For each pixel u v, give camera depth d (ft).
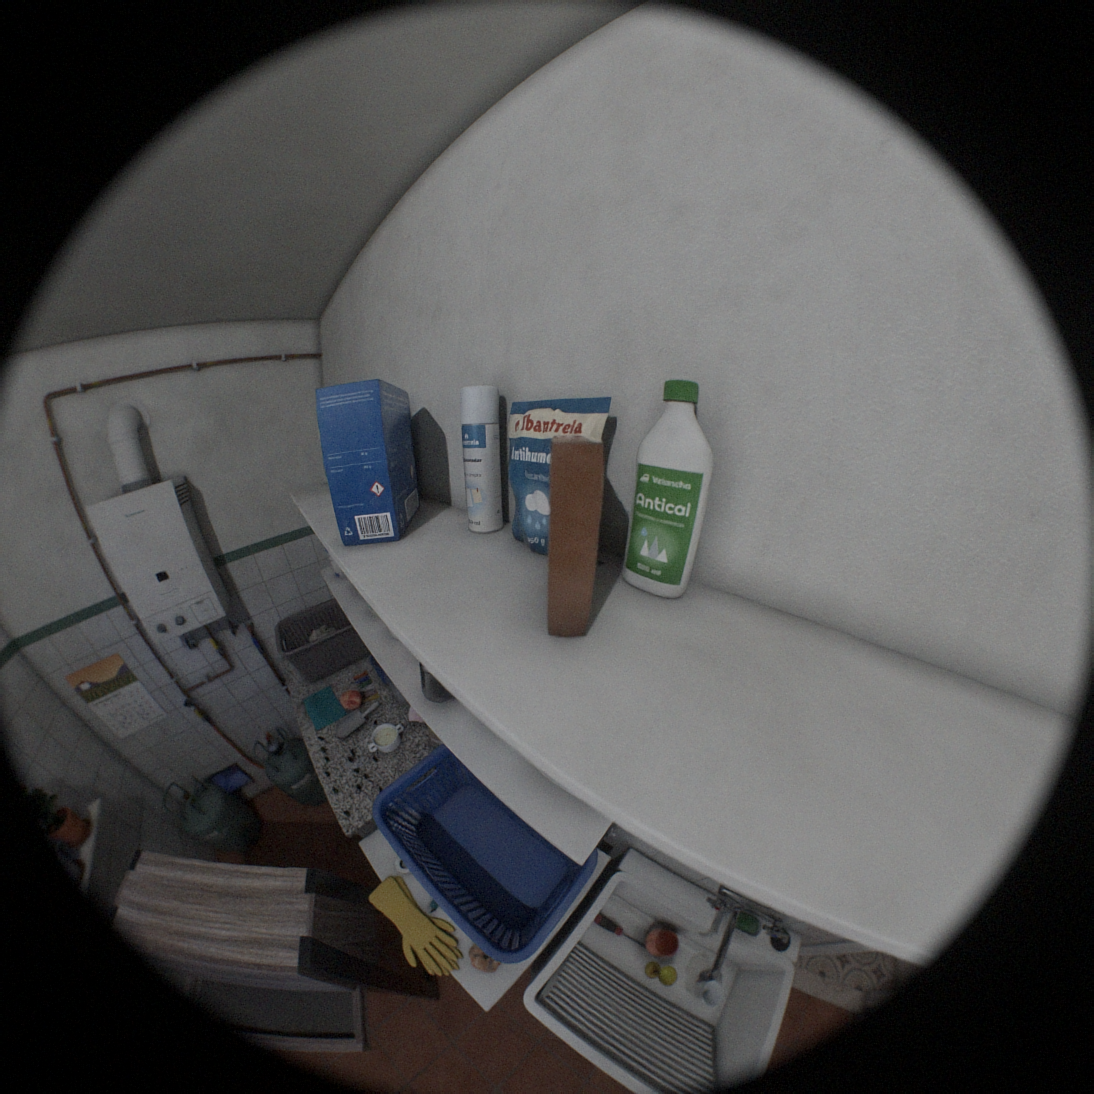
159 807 1.797
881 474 0.489
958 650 0.383
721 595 0.903
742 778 0.363
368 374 2.229
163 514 1.877
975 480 0.298
